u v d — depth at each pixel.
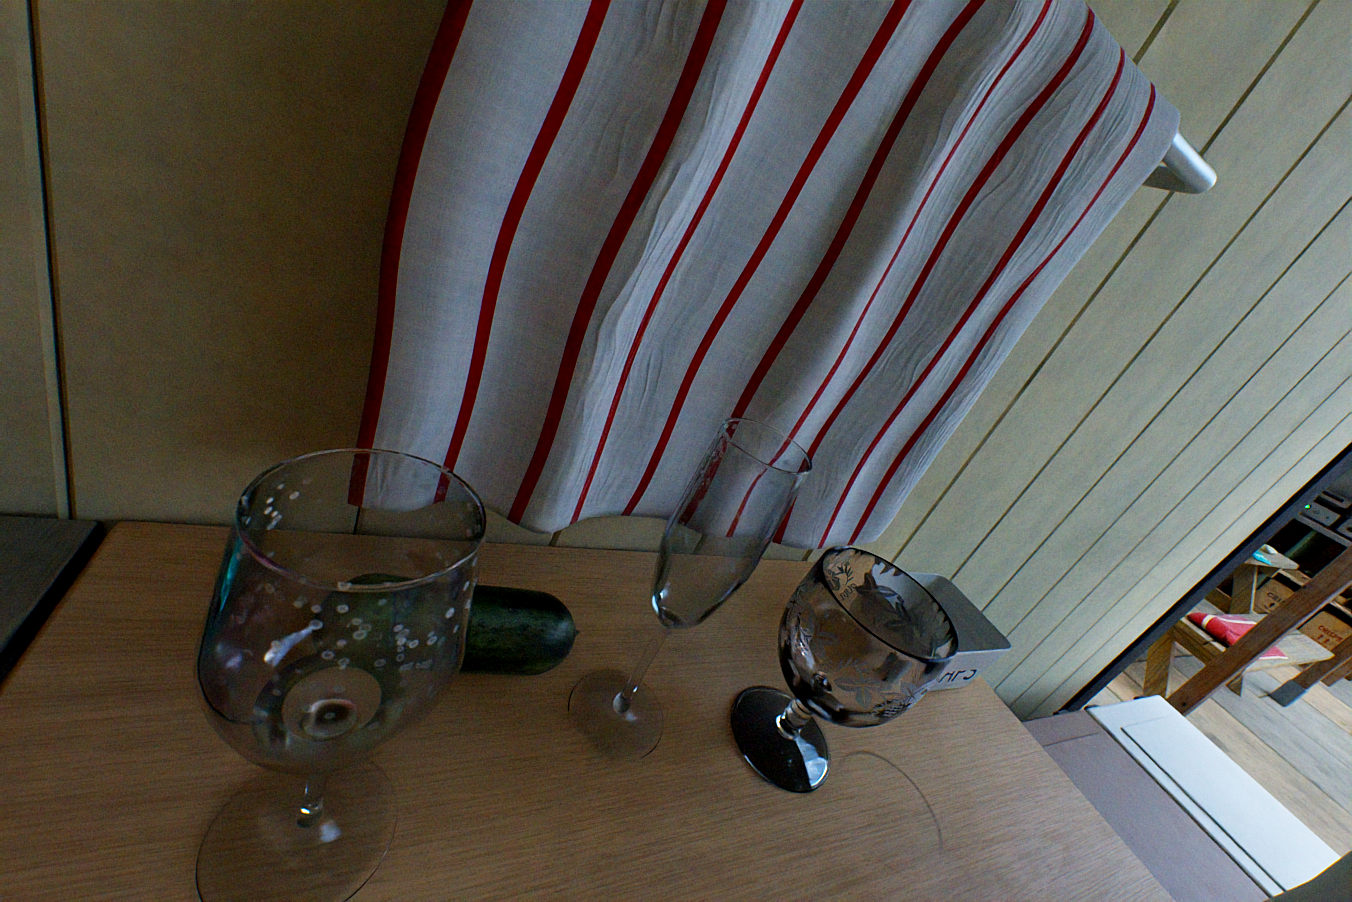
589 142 0.233
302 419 0.340
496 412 0.290
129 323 0.283
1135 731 1.108
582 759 0.318
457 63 0.202
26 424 0.292
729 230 0.278
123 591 0.295
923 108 0.277
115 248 0.265
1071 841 0.417
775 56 0.241
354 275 0.307
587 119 0.229
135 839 0.218
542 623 0.326
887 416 0.392
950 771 0.428
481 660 0.311
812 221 0.296
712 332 0.308
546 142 0.227
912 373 0.376
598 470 0.333
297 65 0.252
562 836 0.280
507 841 0.269
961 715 0.491
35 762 0.225
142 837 0.219
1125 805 0.902
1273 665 2.349
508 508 0.319
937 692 0.506
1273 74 0.466
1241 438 0.862
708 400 0.338
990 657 0.489
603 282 0.254
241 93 0.251
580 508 0.341
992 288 0.350
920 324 0.359
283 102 0.258
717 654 0.434
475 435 0.295
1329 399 0.900
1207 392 0.738
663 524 0.506
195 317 0.292
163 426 0.315
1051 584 0.917
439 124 0.210
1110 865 0.412
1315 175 0.562
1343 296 0.724
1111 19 0.384
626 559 0.488
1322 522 3.983
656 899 0.273
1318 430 0.959
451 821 0.266
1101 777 0.939
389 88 0.268
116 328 0.282
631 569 0.479
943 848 0.366
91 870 0.206
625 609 0.435
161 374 0.301
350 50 0.256
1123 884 0.402
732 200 0.270
